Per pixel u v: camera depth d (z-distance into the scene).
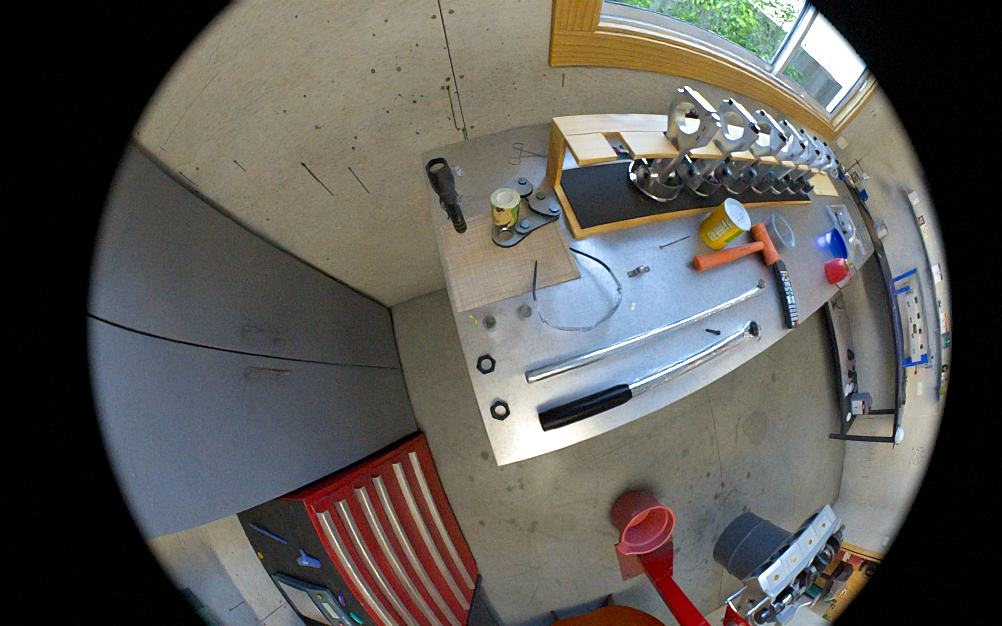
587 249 0.468
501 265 0.460
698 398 1.288
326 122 0.329
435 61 0.305
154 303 0.129
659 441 1.250
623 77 0.411
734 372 1.309
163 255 0.146
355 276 0.956
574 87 0.438
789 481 1.114
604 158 0.335
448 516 1.076
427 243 0.936
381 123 0.400
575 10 0.225
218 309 0.315
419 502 0.892
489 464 1.245
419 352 1.356
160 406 0.114
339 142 0.393
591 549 1.132
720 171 0.463
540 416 0.387
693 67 0.337
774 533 0.726
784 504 1.071
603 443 1.258
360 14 0.147
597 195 0.472
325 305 0.773
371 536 0.529
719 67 0.314
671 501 1.173
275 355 0.486
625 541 0.974
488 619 0.845
